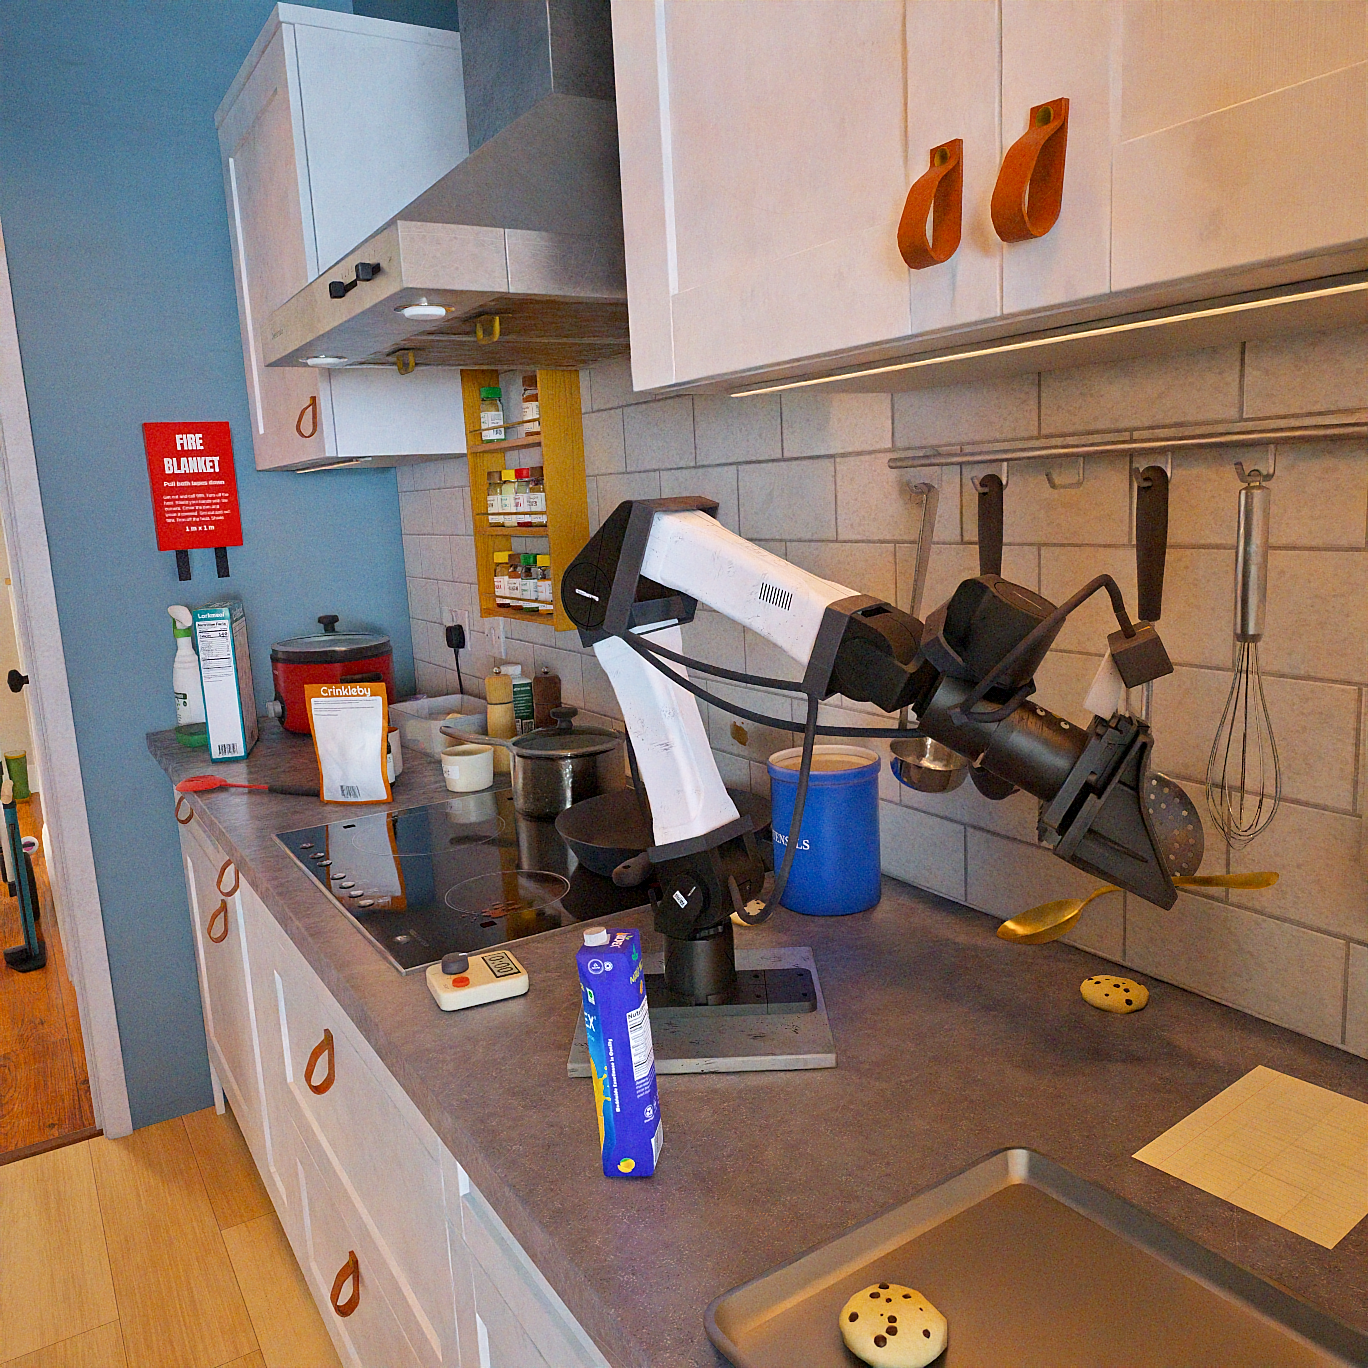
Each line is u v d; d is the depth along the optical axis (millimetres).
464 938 1187
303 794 1834
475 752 1870
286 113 1914
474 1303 1008
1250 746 917
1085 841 766
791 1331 618
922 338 756
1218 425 904
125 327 2371
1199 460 922
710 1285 659
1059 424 1035
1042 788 771
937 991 1019
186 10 2362
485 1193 808
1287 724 888
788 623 850
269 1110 1957
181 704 2384
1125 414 975
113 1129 2530
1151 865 756
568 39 1264
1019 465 1081
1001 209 618
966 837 1208
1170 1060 880
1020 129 642
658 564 911
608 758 1625
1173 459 942
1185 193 563
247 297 2370
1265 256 533
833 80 779
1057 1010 971
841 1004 1004
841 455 1300
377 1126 1277
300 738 2306
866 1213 716
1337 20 501
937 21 683
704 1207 731
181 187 2395
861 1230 675
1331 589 845
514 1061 934
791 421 1370
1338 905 872
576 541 1852
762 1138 804
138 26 2320
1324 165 505
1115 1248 669
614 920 1230
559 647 2024
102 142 2311
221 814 1753
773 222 856
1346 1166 736
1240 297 619
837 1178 754
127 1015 2529
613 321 1315
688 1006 966
